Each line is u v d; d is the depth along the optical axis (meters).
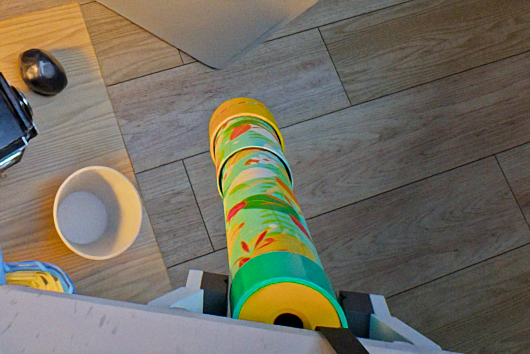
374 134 1.569
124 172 0.721
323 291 0.219
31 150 0.717
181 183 1.478
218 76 1.568
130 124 1.506
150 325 0.202
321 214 1.495
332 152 1.543
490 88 1.644
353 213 1.503
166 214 1.453
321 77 1.599
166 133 1.510
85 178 0.644
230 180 0.335
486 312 1.469
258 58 1.595
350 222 1.496
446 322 1.451
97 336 0.197
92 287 0.680
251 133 0.383
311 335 0.198
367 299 0.236
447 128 1.596
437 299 1.465
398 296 1.457
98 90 0.747
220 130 0.421
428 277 1.478
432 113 1.604
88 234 0.691
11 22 0.760
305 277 0.222
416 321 1.444
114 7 1.555
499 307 1.476
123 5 1.520
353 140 1.558
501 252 1.516
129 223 0.625
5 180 0.704
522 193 1.567
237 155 0.360
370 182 1.531
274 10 1.202
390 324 0.219
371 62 1.627
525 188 1.572
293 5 1.156
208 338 0.196
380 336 0.222
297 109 1.566
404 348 0.192
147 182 1.470
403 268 1.477
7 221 0.691
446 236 1.512
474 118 1.613
